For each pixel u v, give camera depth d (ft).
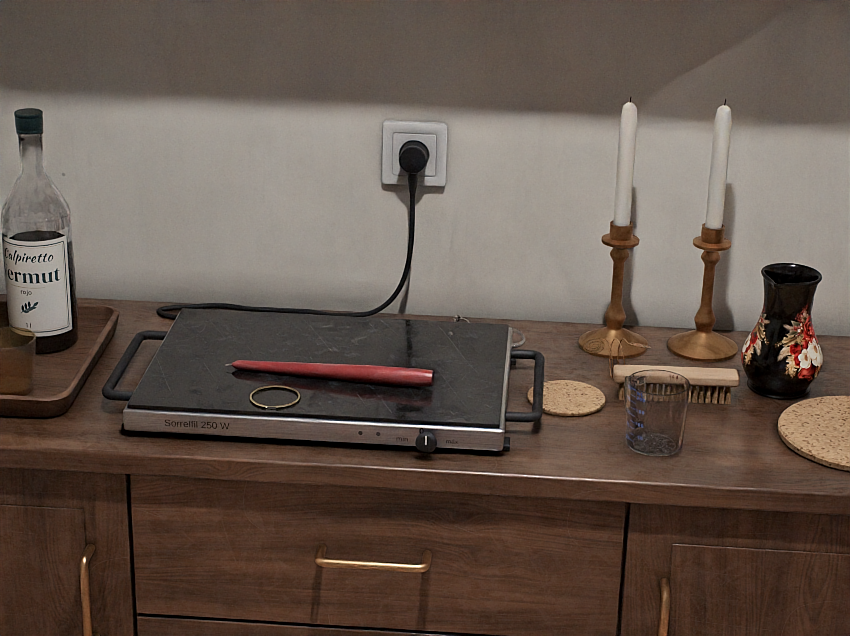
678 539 6.212
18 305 6.883
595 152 7.217
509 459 6.229
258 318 7.077
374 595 6.407
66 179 7.457
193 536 6.372
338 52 7.142
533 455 6.262
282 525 6.323
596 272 7.423
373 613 6.437
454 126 7.224
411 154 7.161
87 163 7.421
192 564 6.419
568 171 7.259
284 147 7.320
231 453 6.227
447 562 6.327
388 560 6.344
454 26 7.060
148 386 6.437
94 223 7.526
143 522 6.366
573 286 7.457
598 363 7.048
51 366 6.858
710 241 6.990
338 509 6.278
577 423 6.519
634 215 7.310
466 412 6.285
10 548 6.446
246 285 7.580
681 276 7.399
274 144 7.319
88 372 6.760
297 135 7.295
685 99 7.099
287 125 7.281
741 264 7.356
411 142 7.222
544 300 7.493
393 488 6.180
